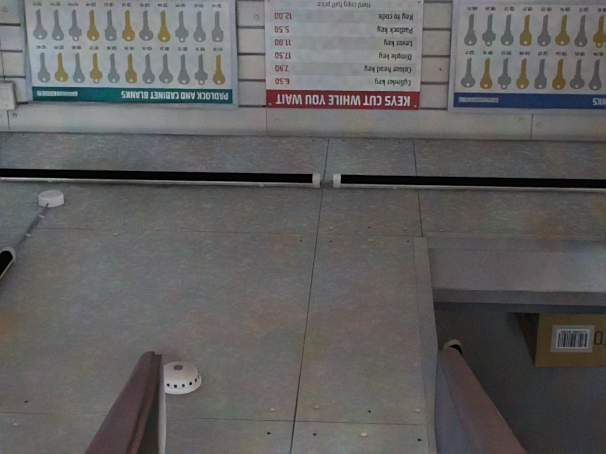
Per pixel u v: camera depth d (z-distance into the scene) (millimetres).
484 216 3593
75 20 4217
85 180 3871
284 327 2903
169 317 2956
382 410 2537
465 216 3593
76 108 4356
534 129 4282
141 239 3428
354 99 4273
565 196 3753
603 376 4687
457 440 152
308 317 2954
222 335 2864
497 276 3473
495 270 3466
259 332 2878
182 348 2802
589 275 3454
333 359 2750
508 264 3456
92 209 3654
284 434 2449
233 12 4166
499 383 4728
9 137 4341
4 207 3671
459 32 4151
